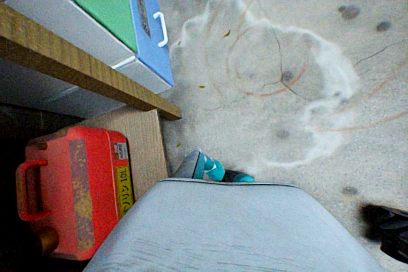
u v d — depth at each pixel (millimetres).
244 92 555
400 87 420
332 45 471
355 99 451
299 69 499
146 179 477
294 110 502
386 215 377
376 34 438
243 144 553
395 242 367
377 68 436
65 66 230
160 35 613
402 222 351
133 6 459
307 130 489
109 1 356
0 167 514
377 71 436
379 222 397
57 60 218
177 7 651
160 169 461
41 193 376
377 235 429
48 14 289
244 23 559
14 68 395
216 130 586
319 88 480
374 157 435
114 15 362
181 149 633
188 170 72
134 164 493
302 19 499
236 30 568
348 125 455
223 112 578
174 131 645
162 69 563
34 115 624
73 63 239
